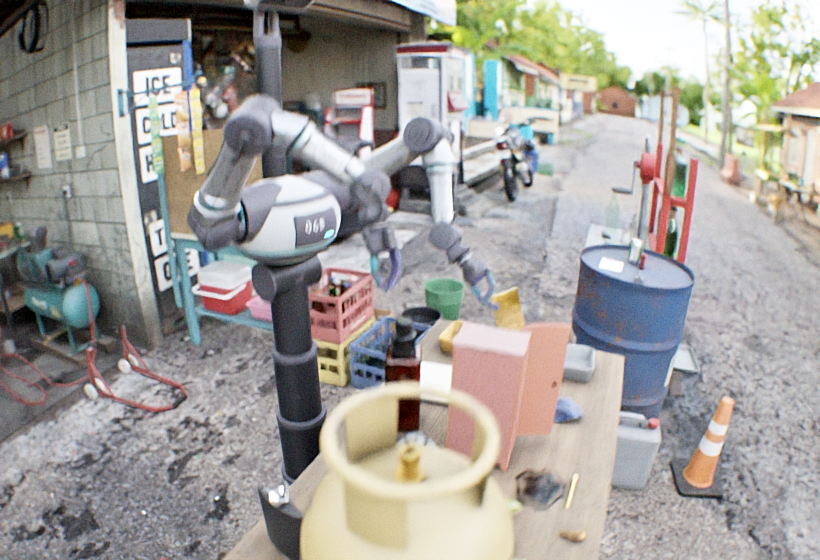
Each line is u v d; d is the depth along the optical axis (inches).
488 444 19.84
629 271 81.83
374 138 275.27
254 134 29.70
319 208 40.20
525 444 37.55
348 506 19.70
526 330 33.66
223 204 34.64
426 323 131.53
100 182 112.90
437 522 20.27
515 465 35.51
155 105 98.40
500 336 32.90
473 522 20.60
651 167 79.04
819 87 346.40
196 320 131.04
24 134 123.13
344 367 116.66
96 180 113.40
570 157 483.27
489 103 570.07
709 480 77.39
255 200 37.89
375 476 22.63
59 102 109.20
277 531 28.03
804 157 379.36
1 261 163.04
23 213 139.66
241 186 34.15
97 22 92.00
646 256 89.65
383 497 17.94
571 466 34.93
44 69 107.29
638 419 77.39
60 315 117.34
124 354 129.15
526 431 37.58
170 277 135.48
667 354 79.77
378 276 34.89
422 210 249.39
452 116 232.47
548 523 30.25
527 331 33.70
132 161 110.48
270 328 119.71
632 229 108.74
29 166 127.60
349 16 184.83
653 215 112.50
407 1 178.20
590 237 113.23
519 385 31.71
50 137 116.65
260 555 28.72
